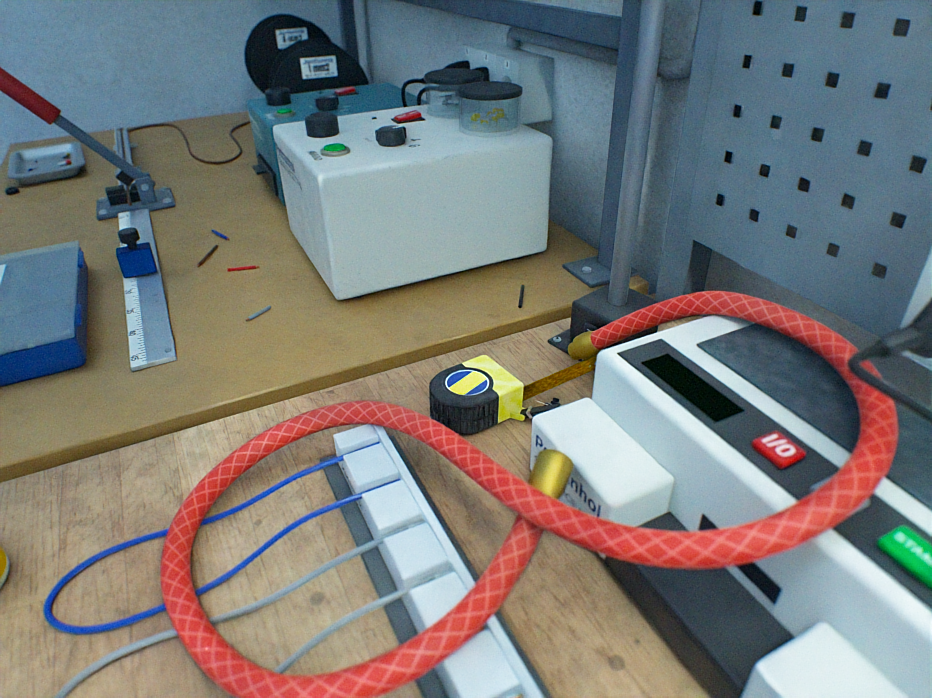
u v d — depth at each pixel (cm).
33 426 54.1
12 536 44.1
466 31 103.7
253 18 153.0
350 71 115.7
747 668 32.5
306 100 99.4
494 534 43.9
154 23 144.4
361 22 147.5
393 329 66.2
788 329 42.7
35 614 39.0
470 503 46.3
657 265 76.6
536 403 55.7
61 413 55.5
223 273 77.6
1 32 132.7
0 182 108.5
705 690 34.6
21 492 47.7
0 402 57.0
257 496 45.0
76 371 60.8
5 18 131.8
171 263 80.2
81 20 138.0
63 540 43.8
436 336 64.9
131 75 147.4
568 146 86.6
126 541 43.2
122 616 38.9
